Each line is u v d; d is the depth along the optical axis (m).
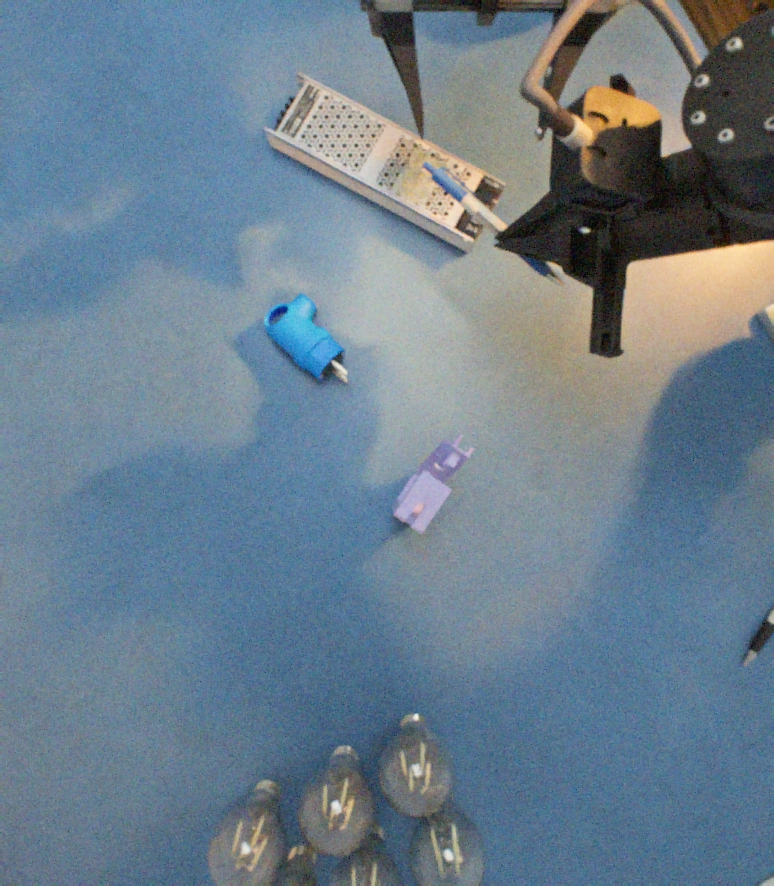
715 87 0.217
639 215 0.292
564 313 0.512
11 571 0.496
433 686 0.493
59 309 0.508
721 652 0.497
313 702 0.492
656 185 0.254
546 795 0.489
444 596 0.498
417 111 0.369
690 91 0.224
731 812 0.489
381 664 0.494
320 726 0.491
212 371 0.506
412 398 0.507
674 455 0.506
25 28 0.522
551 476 0.504
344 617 0.496
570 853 0.486
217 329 0.509
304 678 0.493
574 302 0.512
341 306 0.511
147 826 0.485
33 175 0.515
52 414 0.503
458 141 0.520
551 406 0.507
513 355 0.509
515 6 0.349
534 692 0.494
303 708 0.491
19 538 0.497
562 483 0.504
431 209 0.504
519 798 0.489
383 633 0.495
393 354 0.509
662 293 0.514
